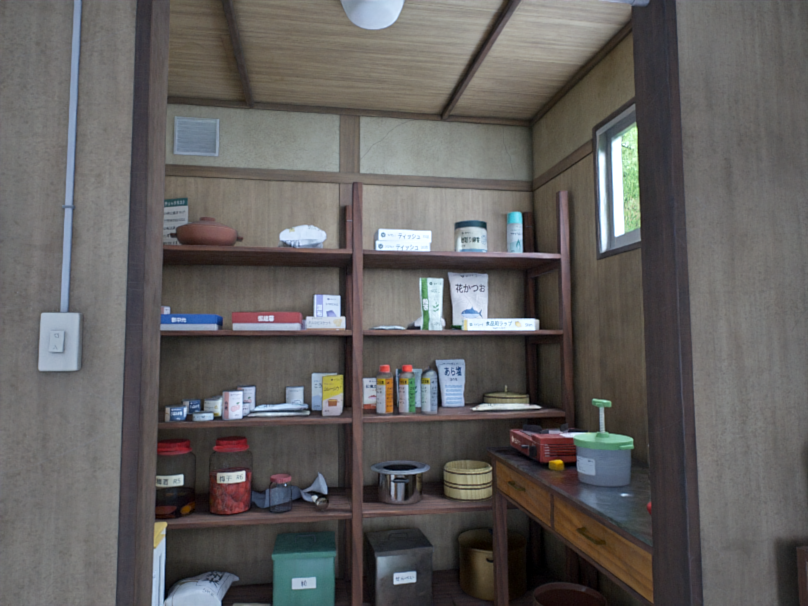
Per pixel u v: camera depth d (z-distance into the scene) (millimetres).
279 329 2409
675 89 1100
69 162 896
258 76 2570
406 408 2444
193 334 2278
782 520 1070
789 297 1112
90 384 881
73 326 864
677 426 1062
